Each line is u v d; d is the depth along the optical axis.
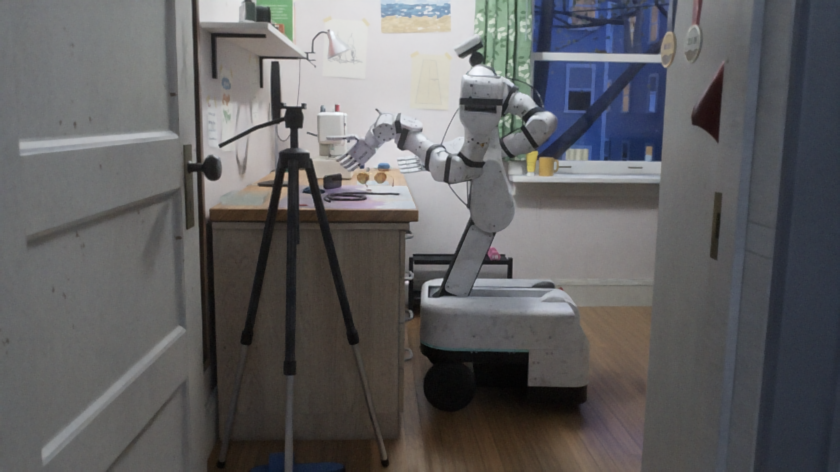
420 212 4.035
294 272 1.868
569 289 4.137
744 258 0.723
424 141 2.670
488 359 2.606
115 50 1.137
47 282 0.934
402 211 2.294
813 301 0.673
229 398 2.380
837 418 0.687
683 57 1.304
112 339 1.140
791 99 0.646
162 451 1.375
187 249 1.478
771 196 0.673
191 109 1.492
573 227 4.098
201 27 2.222
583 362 2.607
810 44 0.636
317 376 2.385
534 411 2.677
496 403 2.747
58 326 0.965
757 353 0.697
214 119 2.417
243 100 2.955
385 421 2.422
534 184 4.029
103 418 1.083
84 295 1.041
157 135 1.310
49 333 0.941
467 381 2.631
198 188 2.139
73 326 1.008
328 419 2.410
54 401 0.956
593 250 4.125
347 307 2.075
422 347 2.688
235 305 2.333
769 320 0.682
